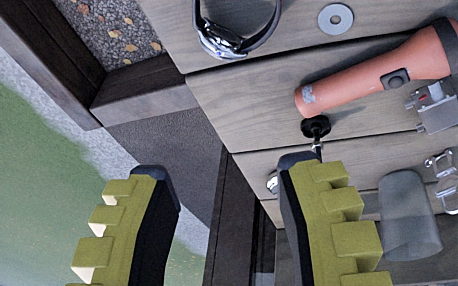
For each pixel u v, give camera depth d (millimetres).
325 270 62
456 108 274
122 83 1303
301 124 359
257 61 300
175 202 101
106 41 1292
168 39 283
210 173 2186
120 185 89
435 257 496
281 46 279
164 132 1836
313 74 302
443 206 348
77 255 70
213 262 678
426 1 217
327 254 65
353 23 248
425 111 284
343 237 67
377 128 358
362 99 322
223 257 677
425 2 218
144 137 1899
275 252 624
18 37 959
